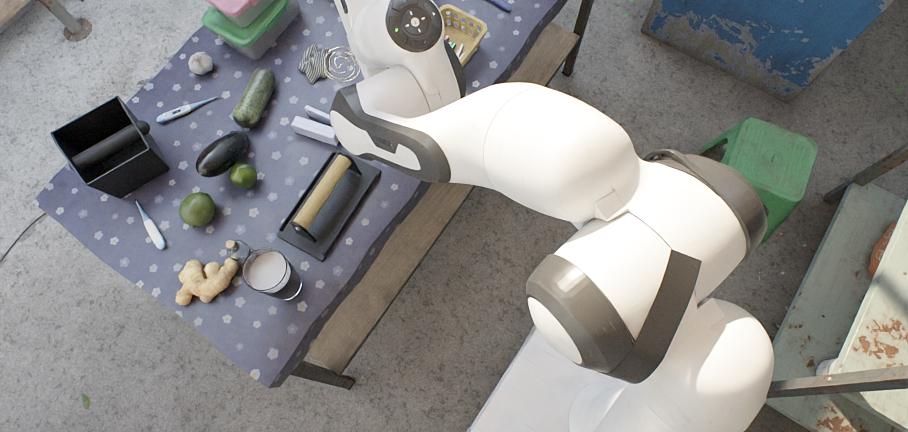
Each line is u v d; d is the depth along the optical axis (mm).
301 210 1044
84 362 1794
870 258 1656
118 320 1837
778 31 1803
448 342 1775
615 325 421
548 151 448
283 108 1210
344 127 690
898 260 1291
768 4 1746
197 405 1736
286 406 1725
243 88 1231
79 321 1841
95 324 1835
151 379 1768
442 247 1884
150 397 1749
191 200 1077
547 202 463
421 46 656
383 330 1795
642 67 2099
